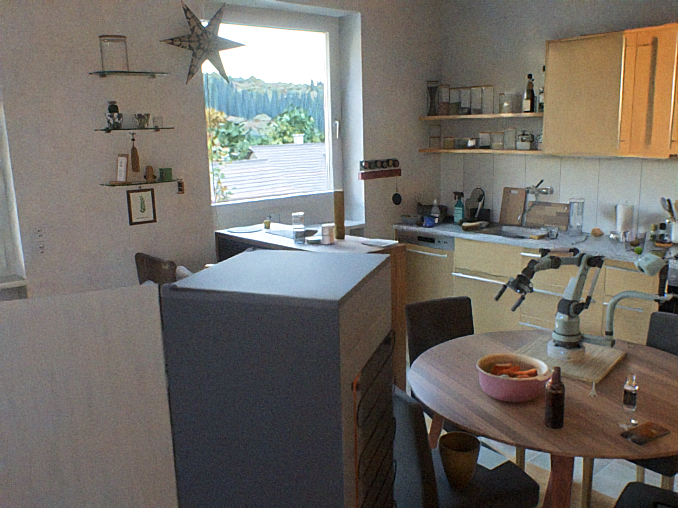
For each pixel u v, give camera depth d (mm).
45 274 3516
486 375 2213
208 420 1629
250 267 1812
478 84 5190
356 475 1569
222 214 4498
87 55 3503
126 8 3608
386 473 1883
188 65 3906
